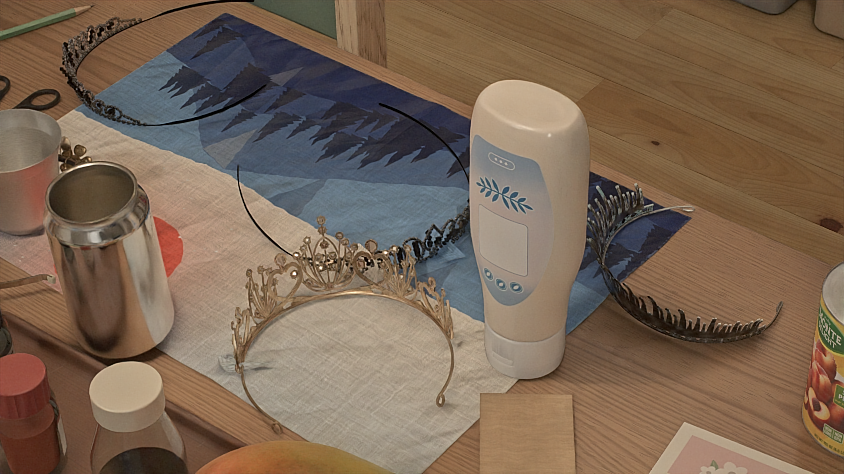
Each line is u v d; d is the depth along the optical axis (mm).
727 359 1149
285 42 1435
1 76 1401
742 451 1086
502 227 1059
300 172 1305
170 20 1465
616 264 1220
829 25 2668
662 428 1104
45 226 1096
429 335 1170
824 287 1050
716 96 2566
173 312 1168
